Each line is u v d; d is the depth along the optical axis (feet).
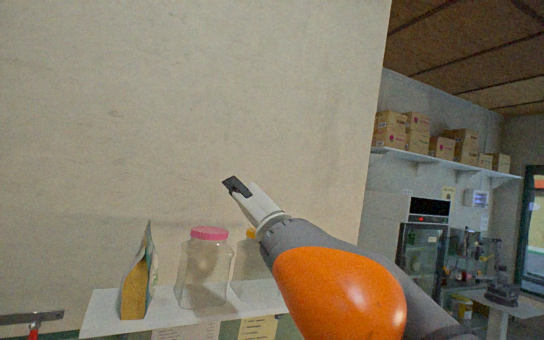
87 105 2.303
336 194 3.492
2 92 2.065
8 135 2.086
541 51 7.417
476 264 7.531
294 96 3.187
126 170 2.442
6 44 2.069
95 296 2.226
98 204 2.353
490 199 12.779
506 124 13.091
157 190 2.558
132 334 2.492
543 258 28.777
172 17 2.583
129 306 1.945
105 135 2.365
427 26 6.906
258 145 3.000
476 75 9.209
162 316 2.039
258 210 1.361
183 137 2.650
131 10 2.431
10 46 2.080
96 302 2.132
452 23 6.680
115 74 2.388
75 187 2.279
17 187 2.116
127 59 2.426
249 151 2.955
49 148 2.197
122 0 2.399
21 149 2.121
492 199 12.856
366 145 3.699
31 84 2.139
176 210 2.637
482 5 5.967
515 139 12.680
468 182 11.967
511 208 12.383
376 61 3.746
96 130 2.335
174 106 2.608
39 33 2.154
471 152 10.423
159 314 2.062
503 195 12.727
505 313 7.935
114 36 2.378
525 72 8.637
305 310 0.921
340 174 3.513
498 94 10.557
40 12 2.154
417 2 6.111
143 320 1.957
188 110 2.666
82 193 2.301
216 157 2.798
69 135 2.253
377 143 8.654
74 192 2.276
